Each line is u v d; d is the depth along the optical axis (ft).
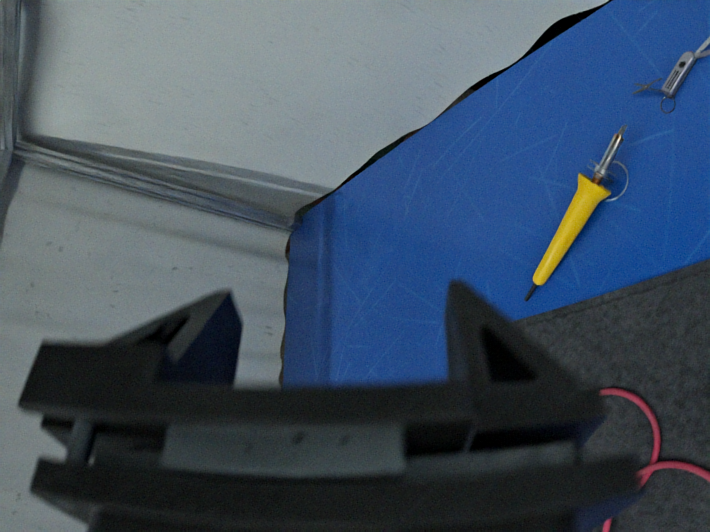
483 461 0.236
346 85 2.421
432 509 0.198
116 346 0.281
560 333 1.685
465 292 0.398
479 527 0.198
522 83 2.103
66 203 2.998
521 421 0.304
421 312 2.415
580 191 1.604
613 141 1.502
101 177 3.073
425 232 2.522
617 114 1.621
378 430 0.238
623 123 1.592
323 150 3.066
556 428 0.307
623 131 1.486
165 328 0.365
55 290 2.787
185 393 0.254
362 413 0.237
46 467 0.222
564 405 0.307
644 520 1.188
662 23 1.456
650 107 1.487
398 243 2.702
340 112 2.691
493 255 2.084
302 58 2.236
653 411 1.280
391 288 2.668
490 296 2.049
